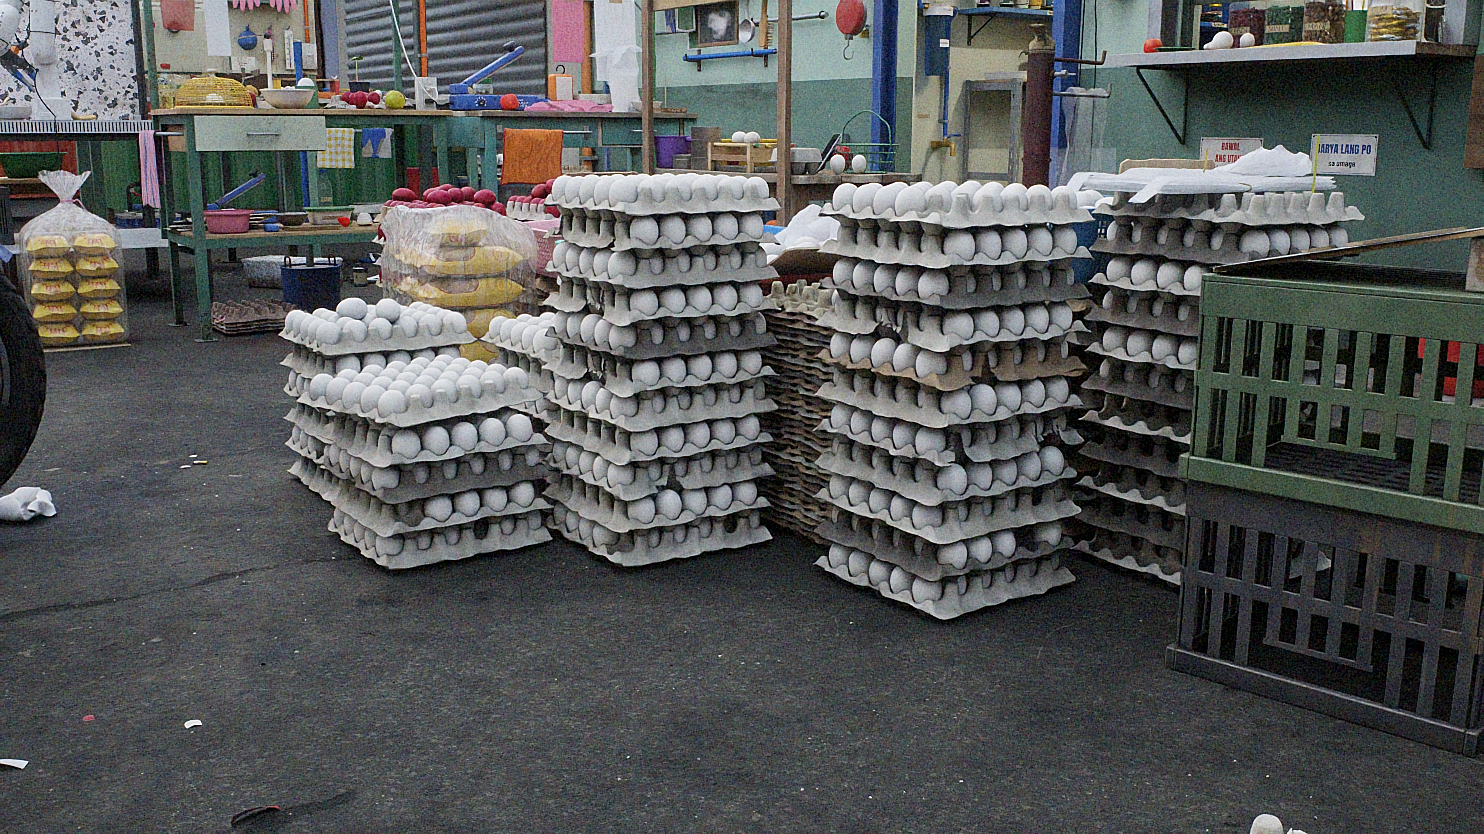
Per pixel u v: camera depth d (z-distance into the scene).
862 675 1.711
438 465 2.093
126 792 1.394
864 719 1.583
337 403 2.126
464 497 2.123
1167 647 1.731
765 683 1.685
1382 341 1.777
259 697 1.632
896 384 1.952
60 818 1.339
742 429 2.177
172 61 6.533
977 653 1.785
